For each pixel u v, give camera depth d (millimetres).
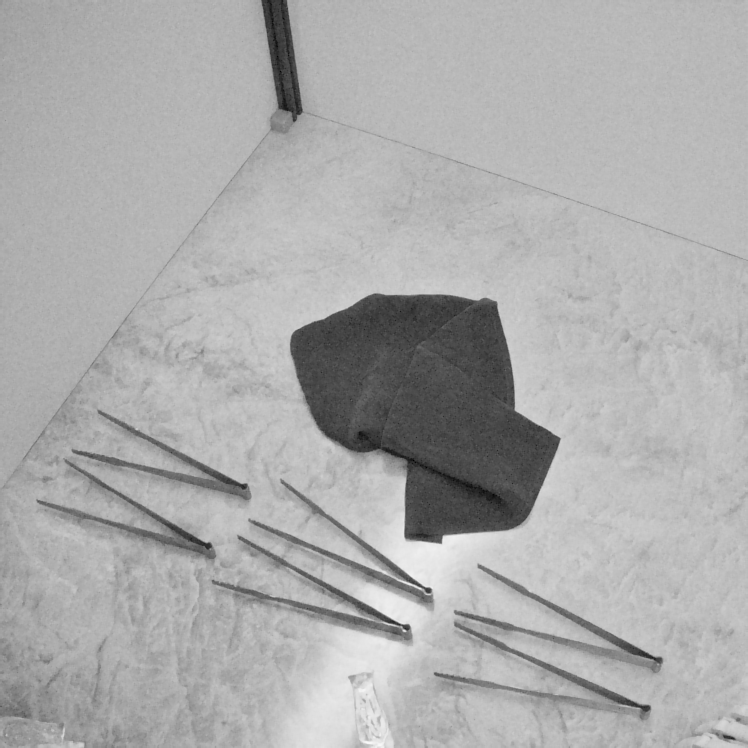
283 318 1247
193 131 1246
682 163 1223
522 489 1123
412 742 992
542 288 1266
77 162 1075
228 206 1337
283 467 1146
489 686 1011
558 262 1286
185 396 1193
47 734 944
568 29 1155
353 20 1271
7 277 1035
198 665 1032
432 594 1054
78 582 1076
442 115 1324
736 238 1269
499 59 1224
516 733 996
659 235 1307
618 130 1227
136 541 1101
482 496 1125
